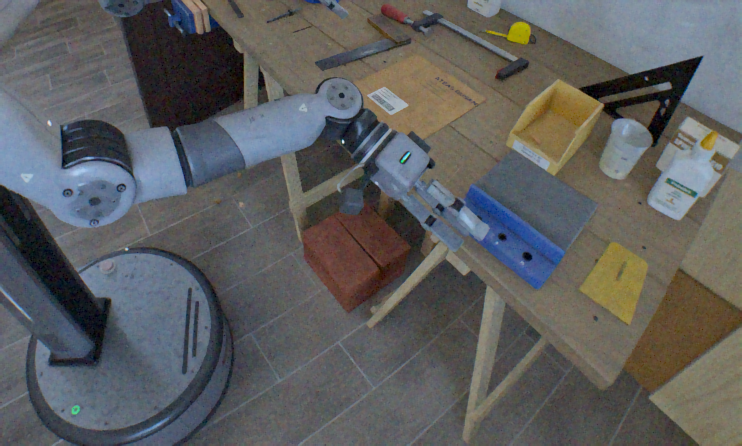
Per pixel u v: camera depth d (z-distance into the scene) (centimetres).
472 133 78.9
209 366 90.3
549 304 50.4
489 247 57.6
